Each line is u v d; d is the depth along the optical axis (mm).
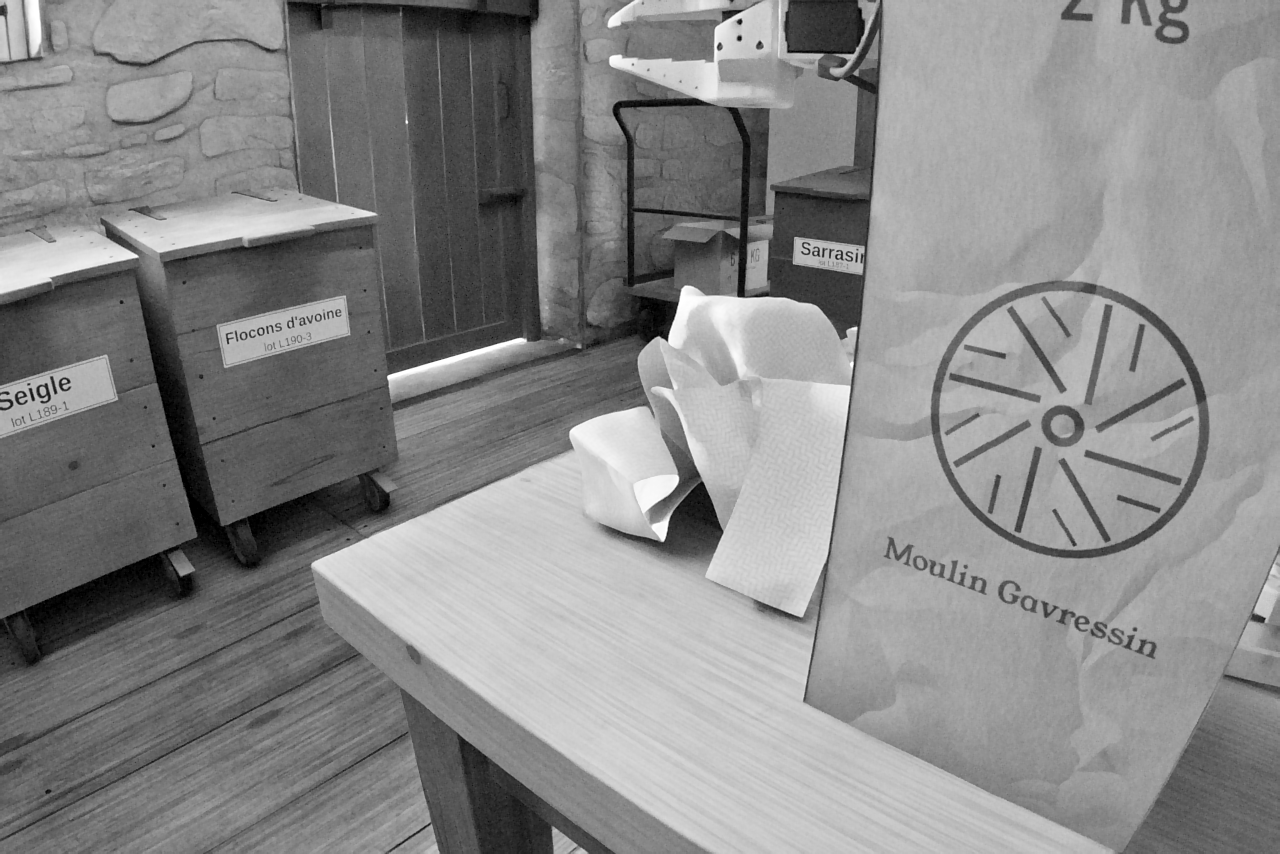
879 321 210
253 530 1672
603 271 2922
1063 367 177
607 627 329
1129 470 173
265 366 1387
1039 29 149
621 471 342
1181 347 154
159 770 1000
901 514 227
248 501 1447
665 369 405
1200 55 127
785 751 260
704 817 234
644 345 3033
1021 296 179
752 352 392
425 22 2291
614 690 292
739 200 3459
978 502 208
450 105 2487
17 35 1396
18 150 1339
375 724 1117
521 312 3049
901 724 253
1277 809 208
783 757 257
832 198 2080
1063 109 154
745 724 273
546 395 2485
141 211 1461
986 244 180
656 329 3045
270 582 1475
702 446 356
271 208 1486
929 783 242
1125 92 142
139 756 1021
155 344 1378
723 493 361
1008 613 212
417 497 1821
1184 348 154
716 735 269
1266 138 124
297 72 2041
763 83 329
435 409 2383
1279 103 119
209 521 1713
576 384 2585
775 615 335
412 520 419
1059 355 177
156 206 1529
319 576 373
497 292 2940
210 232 1277
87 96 1414
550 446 2097
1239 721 251
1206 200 139
